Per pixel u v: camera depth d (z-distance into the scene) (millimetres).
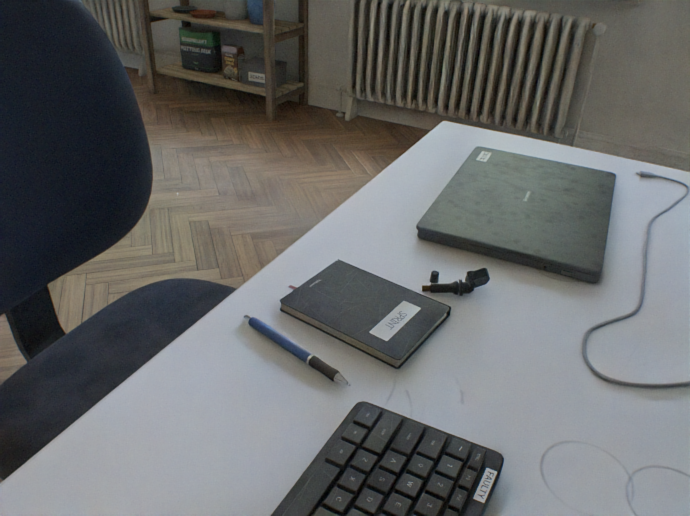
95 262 1983
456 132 1099
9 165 773
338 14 3208
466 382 533
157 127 3094
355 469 430
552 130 2862
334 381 523
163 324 951
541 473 452
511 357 565
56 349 899
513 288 666
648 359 572
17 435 753
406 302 613
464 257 719
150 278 1918
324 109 3480
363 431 456
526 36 2686
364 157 2879
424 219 757
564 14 2695
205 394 506
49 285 1859
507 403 514
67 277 1901
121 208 958
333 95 3440
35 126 801
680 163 2745
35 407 792
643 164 1008
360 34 3049
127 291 1852
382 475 420
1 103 757
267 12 2953
